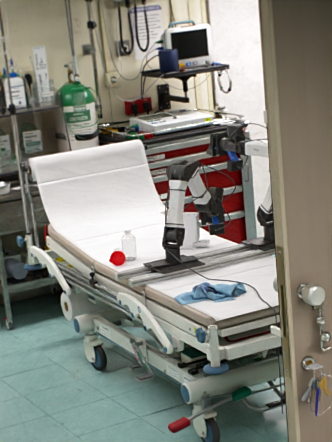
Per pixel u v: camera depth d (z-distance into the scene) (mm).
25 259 6502
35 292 6829
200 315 4344
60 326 6259
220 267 4909
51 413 5098
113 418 4982
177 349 4566
